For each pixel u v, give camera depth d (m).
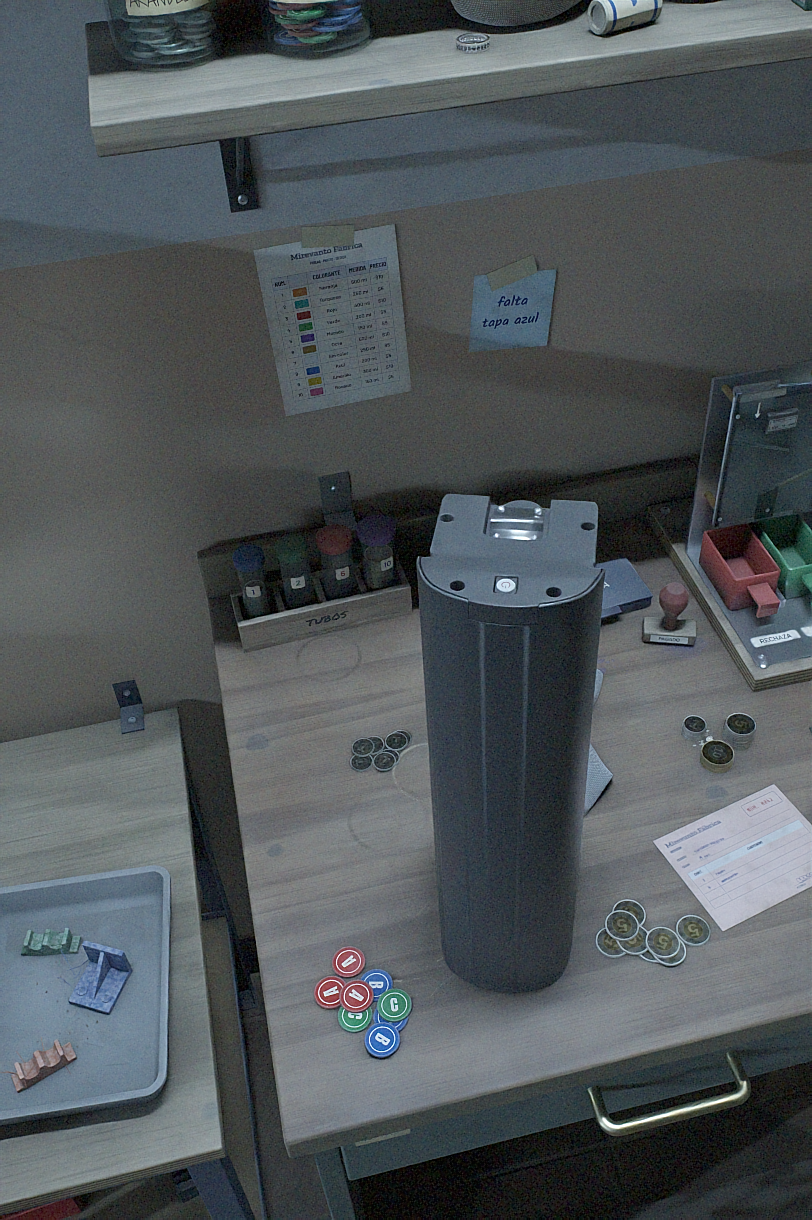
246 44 0.738
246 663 1.067
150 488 1.066
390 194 0.926
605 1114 0.825
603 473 1.179
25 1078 0.931
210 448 1.051
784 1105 1.505
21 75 0.806
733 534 1.088
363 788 0.953
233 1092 1.338
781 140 0.972
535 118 0.910
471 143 0.912
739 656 1.019
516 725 0.608
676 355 1.099
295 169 0.895
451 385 1.064
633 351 1.084
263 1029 1.620
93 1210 1.251
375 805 0.940
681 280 1.043
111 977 1.004
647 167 0.961
